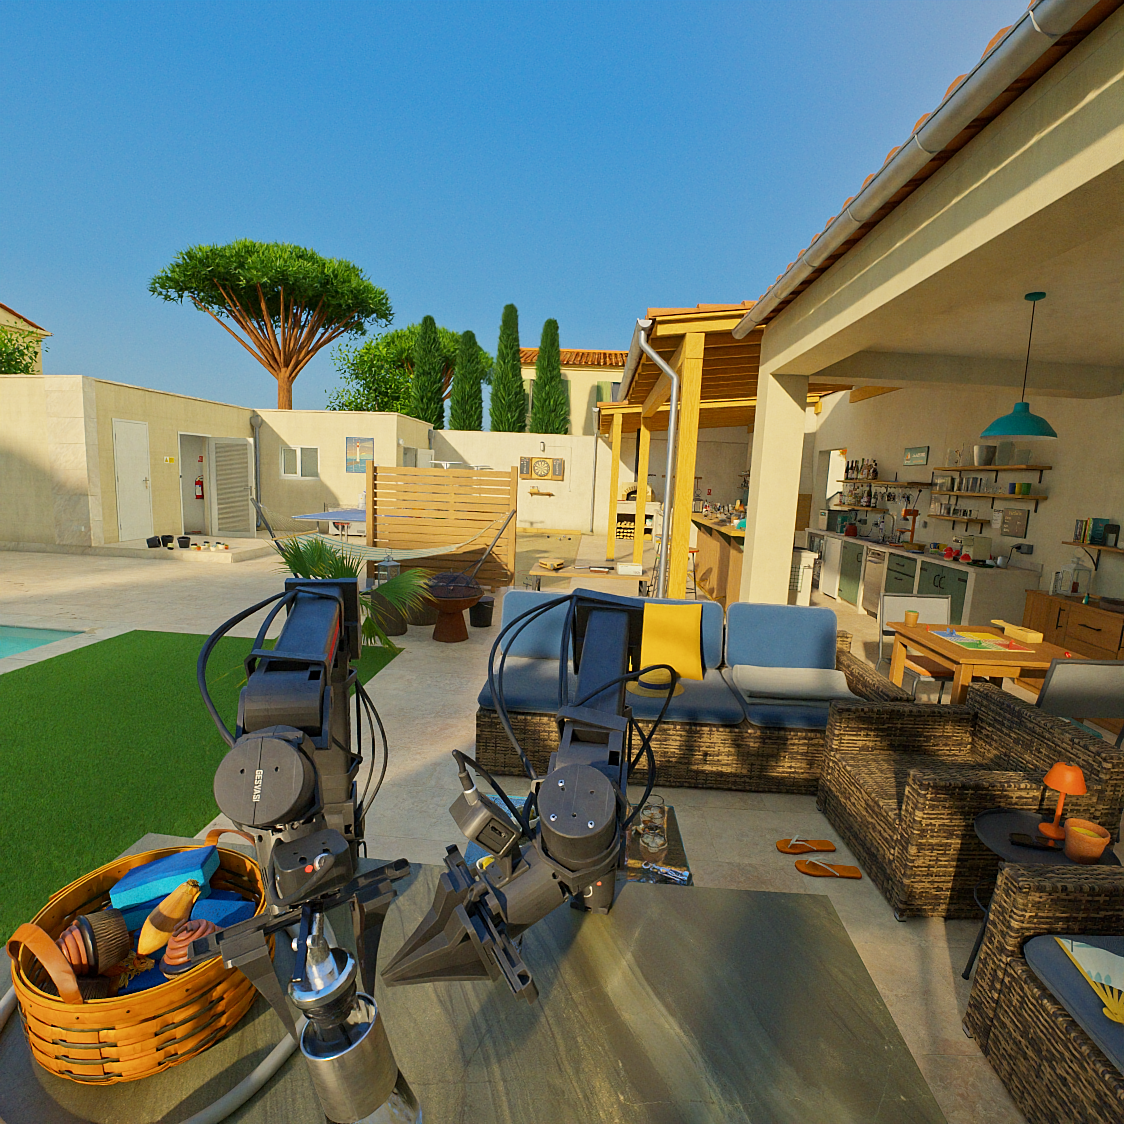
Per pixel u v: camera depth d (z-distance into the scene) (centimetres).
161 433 1033.2
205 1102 51.1
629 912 79.3
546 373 1786.0
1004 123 174.2
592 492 1562.5
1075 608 406.1
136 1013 50.4
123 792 258.0
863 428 856.2
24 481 886.6
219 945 41.7
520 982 39.8
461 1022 61.5
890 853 208.5
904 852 199.9
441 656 481.3
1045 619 434.5
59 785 261.7
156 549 888.5
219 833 70.9
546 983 67.1
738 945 74.0
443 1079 55.1
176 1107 50.4
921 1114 52.6
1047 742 216.5
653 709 282.6
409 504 732.1
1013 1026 138.3
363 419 1303.7
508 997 65.0
